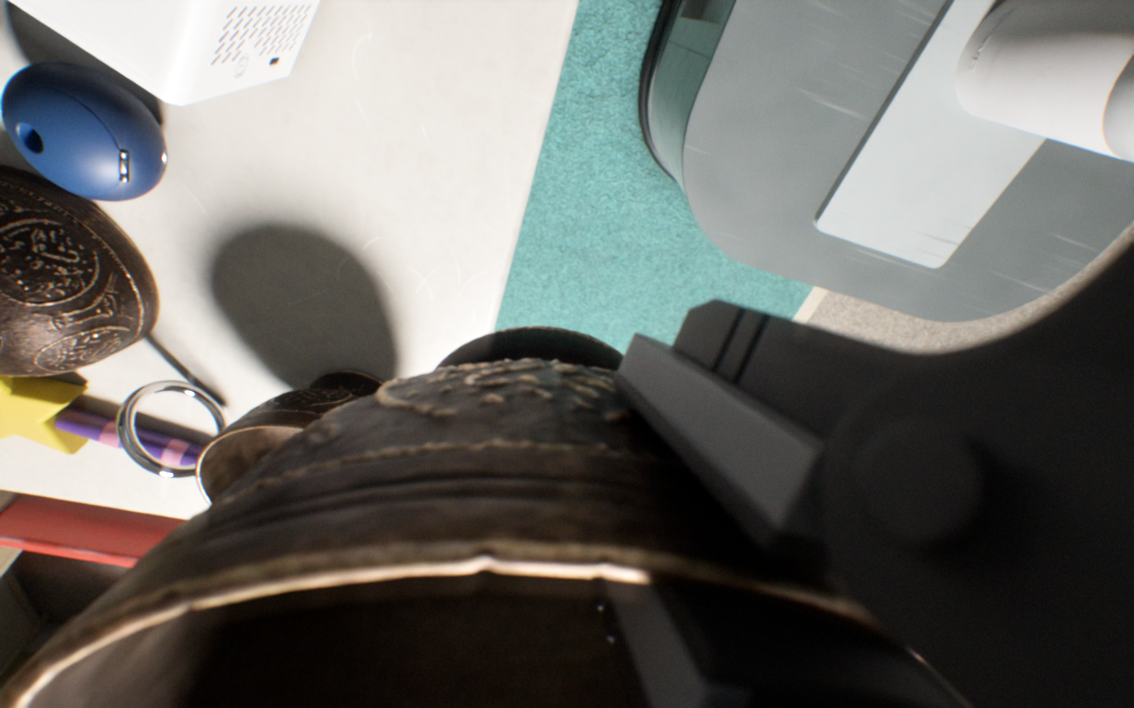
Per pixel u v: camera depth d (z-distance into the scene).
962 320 0.562
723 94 0.427
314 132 0.256
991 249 0.512
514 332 0.117
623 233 0.812
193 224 0.284
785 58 0.412
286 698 0.097
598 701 0.121
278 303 0.314
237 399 0.360
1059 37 0.325
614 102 0.699
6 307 0.247
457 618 0.125
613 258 0.837
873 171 0.456
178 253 0.294
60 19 0.152
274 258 0.296
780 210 0.486
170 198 0.275
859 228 0.487
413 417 0.054
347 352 0.337
